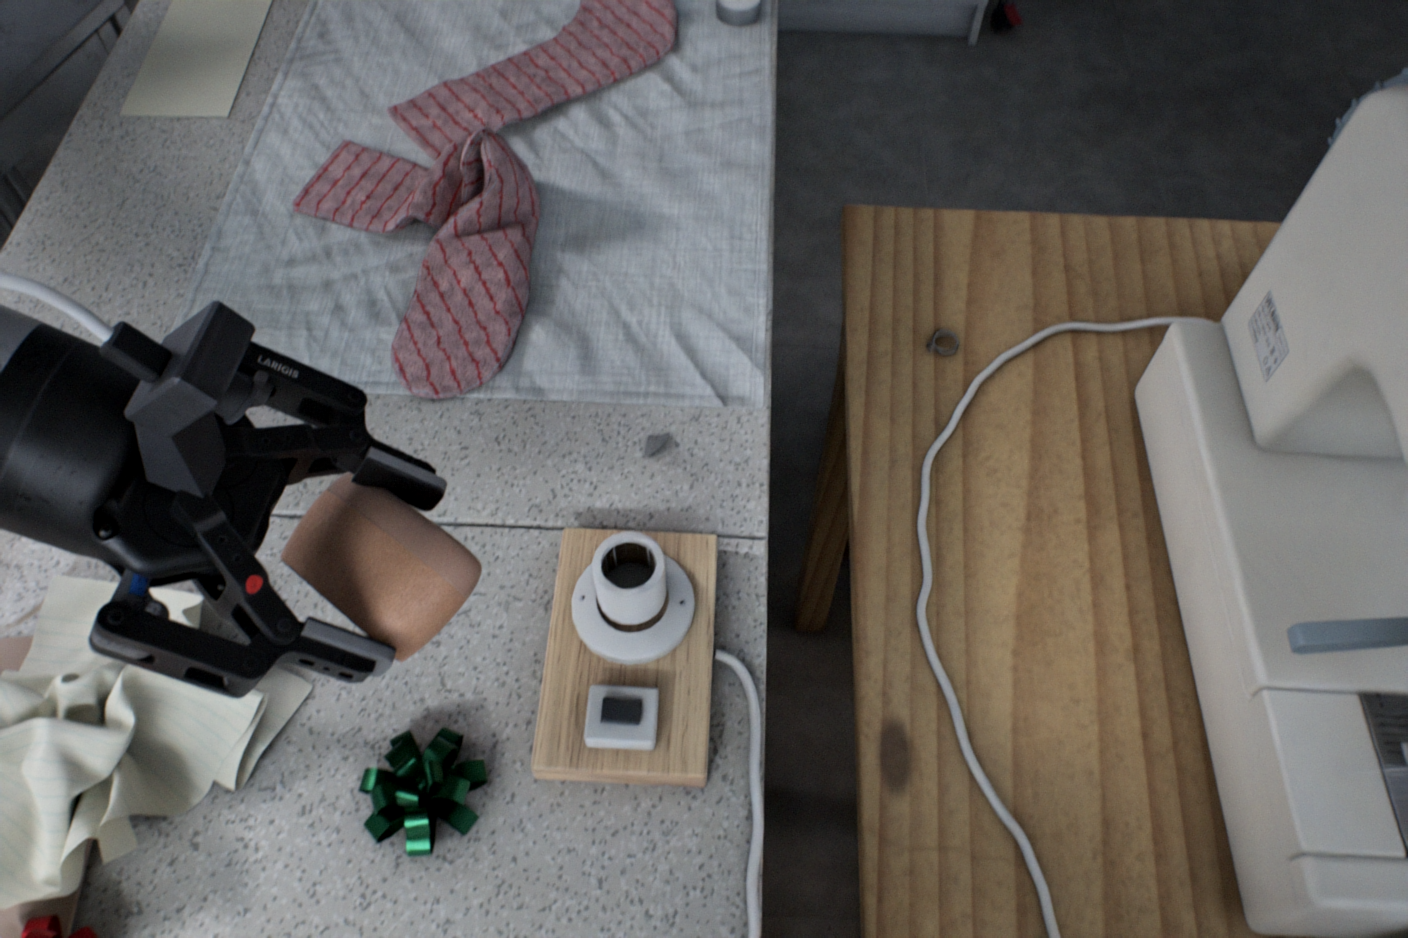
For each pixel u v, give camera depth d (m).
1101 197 1.989
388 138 0.800
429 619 0.430
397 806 0.521
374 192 0.757
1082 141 2.072
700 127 0.809
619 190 0.772
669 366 0.685
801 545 1.587
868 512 0.745
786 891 1.323
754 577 0.605
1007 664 0.685
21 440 0.356
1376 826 0.545
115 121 0.809
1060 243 0.886
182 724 0.536
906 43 2.233
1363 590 0.617
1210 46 2.235
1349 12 2.301
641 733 0.525
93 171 0.780
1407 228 0.521
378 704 0.563
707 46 0.862
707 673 0.555
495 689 0.568
